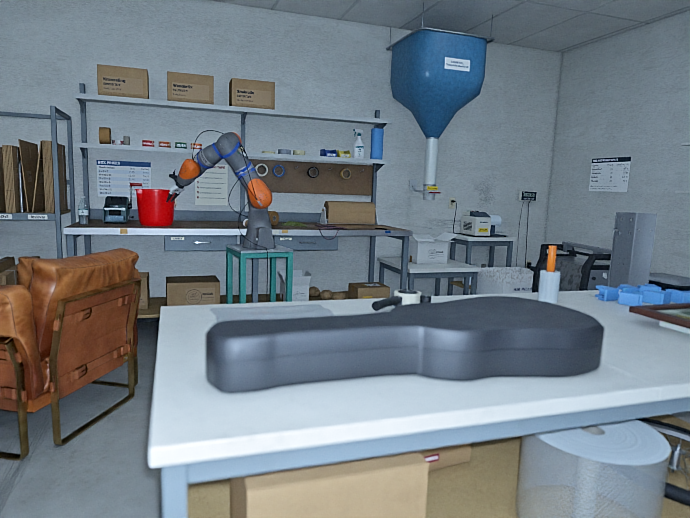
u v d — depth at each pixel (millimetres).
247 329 1137
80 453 2292
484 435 1108
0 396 2224
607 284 3294
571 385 1209
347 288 5053
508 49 5220
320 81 4661
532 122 5442
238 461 937
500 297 1590
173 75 3992
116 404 2789
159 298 4415
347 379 1189
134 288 2816
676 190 4223
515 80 5300
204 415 984
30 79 3948
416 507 1318
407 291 1975
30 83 3952
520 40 5056
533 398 1123
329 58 4655
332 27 4621
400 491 1295
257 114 4423
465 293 5064
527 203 5577
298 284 4407
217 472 928
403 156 5031
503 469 1874
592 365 1280
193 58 4293
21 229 4082
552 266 2144
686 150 4136
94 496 1984
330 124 4750
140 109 4224
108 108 4148
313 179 4753
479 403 1086
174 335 1493
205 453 886
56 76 4000
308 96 4647
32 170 3786
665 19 4296
